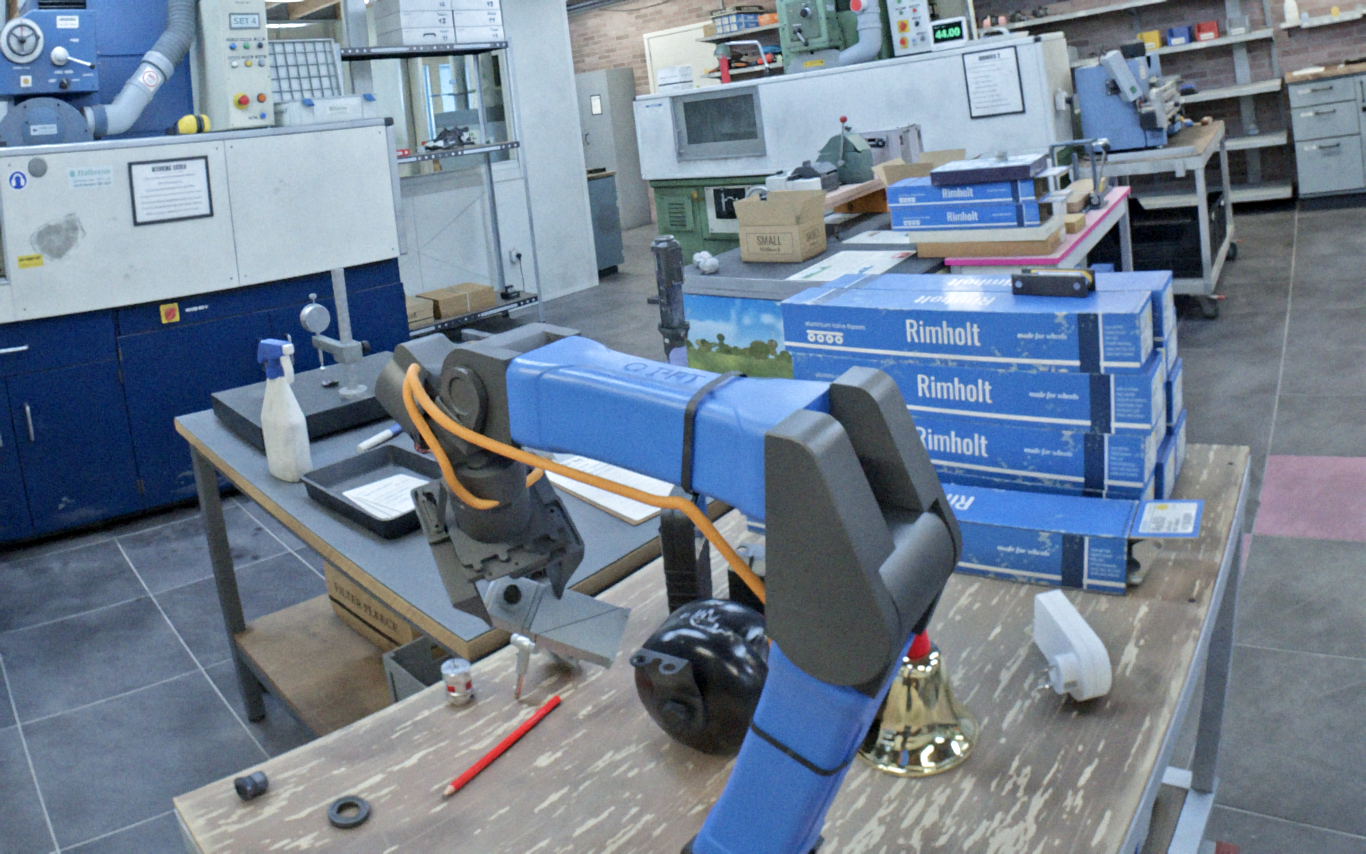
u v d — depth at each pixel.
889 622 0.279
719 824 0.343
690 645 0.611
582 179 6.518
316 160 3.370
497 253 5.794
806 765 0.314
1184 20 5.187
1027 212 2.215
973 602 0.733
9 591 2.094
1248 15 4.613
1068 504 0.766
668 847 0.486
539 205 6.211
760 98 4.987
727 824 0.340
